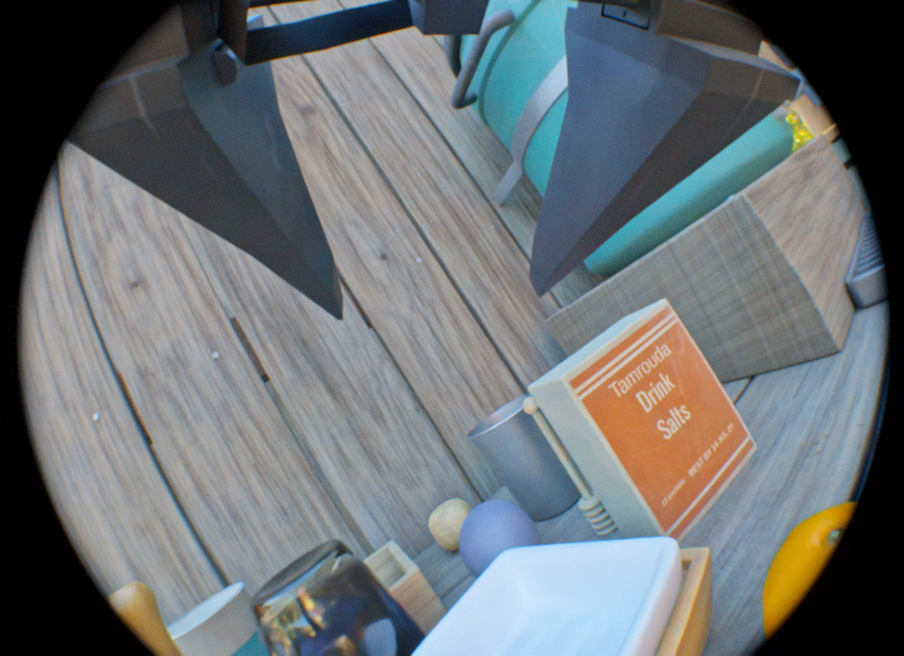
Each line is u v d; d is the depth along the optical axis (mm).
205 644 217
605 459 210
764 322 294
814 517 100
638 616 115
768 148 333
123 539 341
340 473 437
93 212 426
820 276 270
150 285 428
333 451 442
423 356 514
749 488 203
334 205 541
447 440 490
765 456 218
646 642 108
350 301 505
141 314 415
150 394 394
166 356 412
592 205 91
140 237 439
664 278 354
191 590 350
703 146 70
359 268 524
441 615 255
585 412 206
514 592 199
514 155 528
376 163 593
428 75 690
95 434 362
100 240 420
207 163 56
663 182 79
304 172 542
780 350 292
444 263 572
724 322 324
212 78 54
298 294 485
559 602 180
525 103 441
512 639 178
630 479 202
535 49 403
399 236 560
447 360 524
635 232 406
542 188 515
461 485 477
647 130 71
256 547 384
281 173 81
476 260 590
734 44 66
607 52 80
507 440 323
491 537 247
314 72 614
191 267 450
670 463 210
